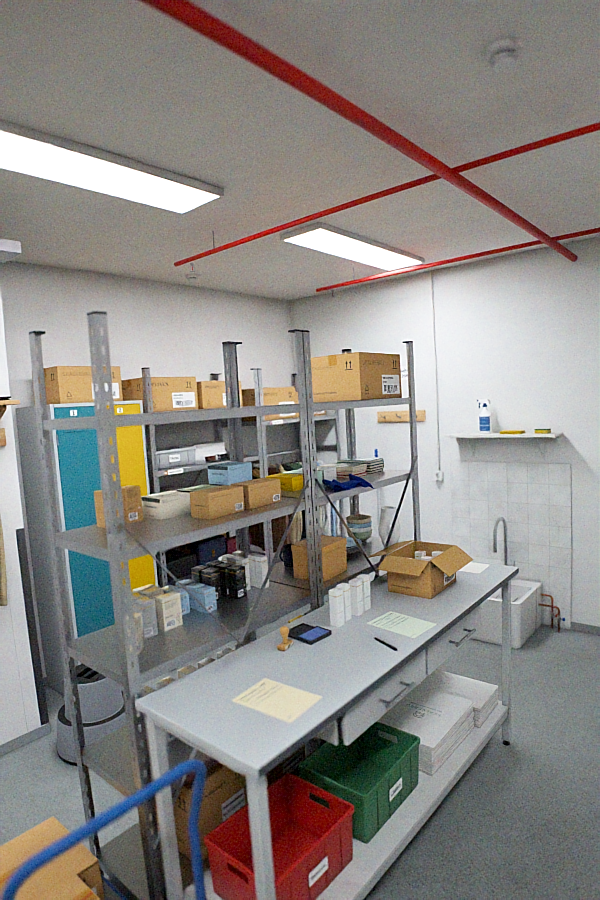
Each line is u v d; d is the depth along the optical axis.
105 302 3.740
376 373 2.599
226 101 1.690
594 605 3.705
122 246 3.143
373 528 4.854
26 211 2.481
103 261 3.425
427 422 4.400
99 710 2.675
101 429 1.485
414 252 3.671
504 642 2.551
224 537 4.096
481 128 1.951
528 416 3.872
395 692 1.739
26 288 3.324
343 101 1.530
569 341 3.637
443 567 2.175
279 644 1.830
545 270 3.684
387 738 2.245
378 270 4.145
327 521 4.898
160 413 1.622
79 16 1.251
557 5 1.293
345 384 2.547
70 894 1.460
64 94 1.576
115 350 3.807
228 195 2.483
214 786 1.886
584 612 3.753
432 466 4.413
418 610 2.093
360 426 4.828
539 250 3.693
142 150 1.981
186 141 1.938
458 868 1.902
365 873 1.678
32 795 2.407
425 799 1.995
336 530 4.981
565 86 1.675
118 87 1.567
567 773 2.355
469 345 4.100
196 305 4.345
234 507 1.973
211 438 4.489
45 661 3.419
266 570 2.284
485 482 4.127
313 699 1.501
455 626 2.074
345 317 4.805
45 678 3.442
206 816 1.857
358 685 1.563
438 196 2.636
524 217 3.010
